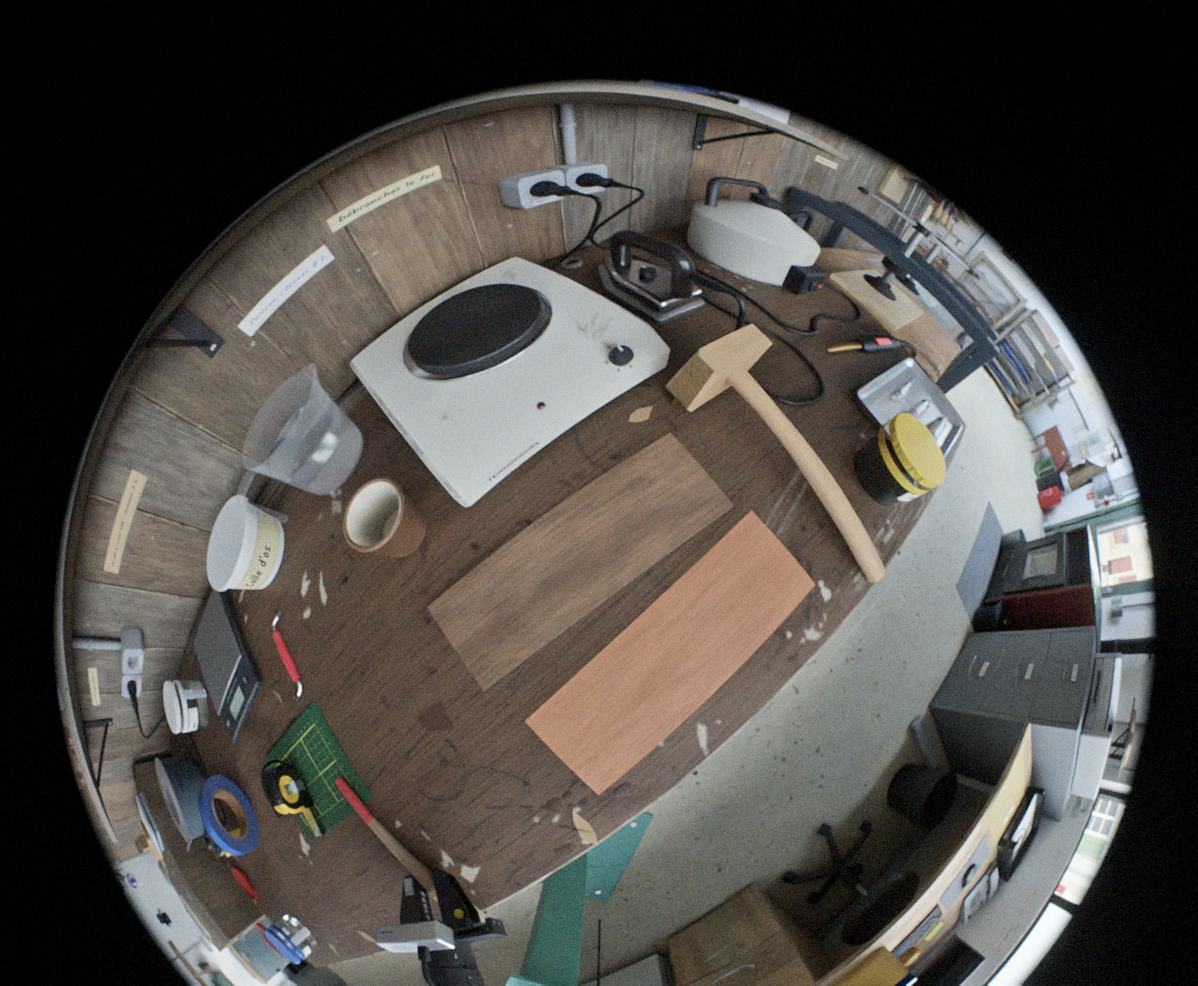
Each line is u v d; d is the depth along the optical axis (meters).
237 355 0.161
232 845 0.267
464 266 0.336
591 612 0.383
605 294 0.398
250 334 0.152
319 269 0.154
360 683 0.380
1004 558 1.212
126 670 0.158
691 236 0.366
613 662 0.380
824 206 0.235
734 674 0.381
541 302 0.318
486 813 0.376
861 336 0.369
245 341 0.154
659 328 0.395
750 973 0.760
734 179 0.182
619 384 0.358
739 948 0.916
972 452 1.318
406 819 0.375
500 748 0.378
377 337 0.363
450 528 0.386
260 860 0.368
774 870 1.249
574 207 0.296
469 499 0.363
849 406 0.392
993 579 1.286
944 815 0.965
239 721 0.357
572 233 0.367
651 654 0.380
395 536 0.323
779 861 1.251
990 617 1.127
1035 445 1.349
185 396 0.112
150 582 0.219
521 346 0.325
